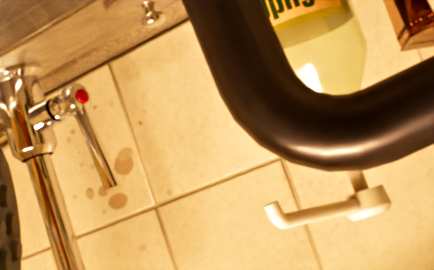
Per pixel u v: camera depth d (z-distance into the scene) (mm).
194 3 292
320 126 275
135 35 882
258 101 281
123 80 934
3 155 114
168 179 905
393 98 271
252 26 286
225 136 864
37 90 847
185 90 889
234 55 284
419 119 268
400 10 568
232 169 861
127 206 937
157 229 915
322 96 282
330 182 802
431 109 267
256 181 846
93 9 751
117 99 939
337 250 800
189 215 892
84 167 970
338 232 799
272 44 288
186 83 888
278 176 832
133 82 926
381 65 770
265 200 841
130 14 772
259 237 846
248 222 853
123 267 943
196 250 888
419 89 269
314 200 812
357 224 788
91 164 964
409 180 759
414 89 270
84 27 793
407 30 565
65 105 804
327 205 546
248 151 850
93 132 802
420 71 272
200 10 290
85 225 972
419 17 556
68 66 915
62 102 806
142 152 923
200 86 878
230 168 862
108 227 953
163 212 910
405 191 762
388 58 766
